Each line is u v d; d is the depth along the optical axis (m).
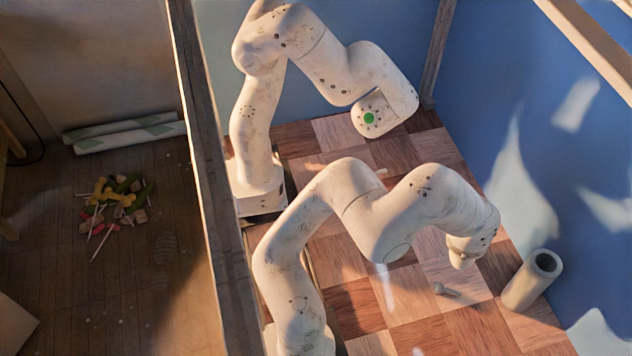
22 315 1.699
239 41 0.791
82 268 1.946
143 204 2.132
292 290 0.737
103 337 1.785
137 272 1.941
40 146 2.314
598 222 0.855
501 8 0.991
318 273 1.091
